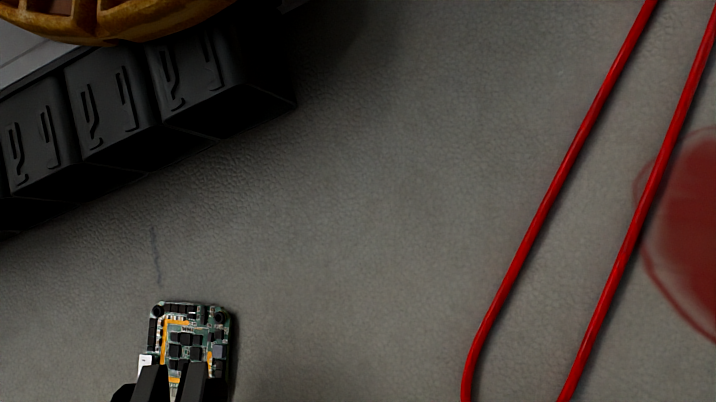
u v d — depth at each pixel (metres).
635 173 0.194
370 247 0.222
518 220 0.205
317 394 0.225
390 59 0.225
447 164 0.215
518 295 0.203
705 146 0.187
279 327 0.233
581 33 0.202
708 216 0.185
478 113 0.212
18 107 0.229
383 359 0.217
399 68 0.224
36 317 0.274
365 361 0.220
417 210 0.217
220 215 0.245
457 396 0.207
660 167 0.188
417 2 0.223
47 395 0.269
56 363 0.268
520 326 0.202
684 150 0.189
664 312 0.188
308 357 0.227
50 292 0.273
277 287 0.234
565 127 0.202
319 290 0.228
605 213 0.196
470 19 0.216
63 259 0.271
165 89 0.205
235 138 0.246
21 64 0.227
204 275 0.246
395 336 0.216
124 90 0.211
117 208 0.263
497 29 0.212
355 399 0.220
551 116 0.204
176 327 0.245
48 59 0.222
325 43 0.235
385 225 0.221
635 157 0.194
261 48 0.215
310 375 0.227
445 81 0.217
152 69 0.209
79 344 0.265
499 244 0.206
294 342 0.230
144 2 0.185
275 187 0.238
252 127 0.233
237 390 0.237
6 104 0.231
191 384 0.203
